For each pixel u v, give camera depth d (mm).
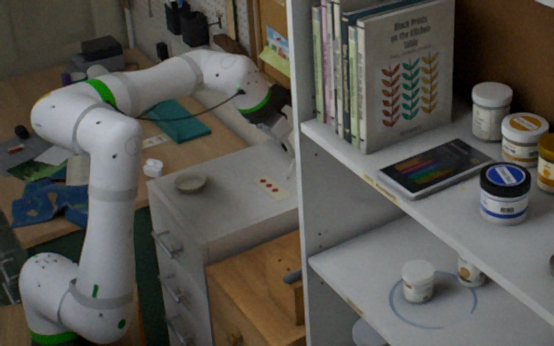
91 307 1861
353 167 1535
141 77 2072
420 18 1525
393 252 1822
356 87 1522
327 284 1873
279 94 2348
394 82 1541
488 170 1378
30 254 2361
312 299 1861
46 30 3331
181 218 2272
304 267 1822
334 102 1603
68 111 1846
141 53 3445
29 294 1954
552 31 1507
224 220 2265
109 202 1824
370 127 1544
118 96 1986
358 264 1785
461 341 1585
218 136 2848
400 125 1589
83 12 3402
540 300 1205
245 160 2538
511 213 1353
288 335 1966
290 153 2560
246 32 2532
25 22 3269
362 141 1555
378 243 1850
